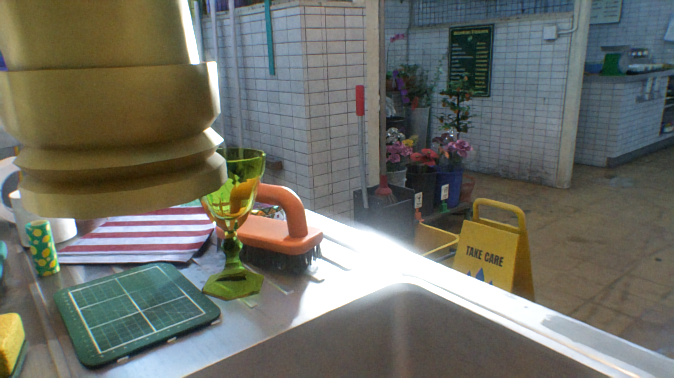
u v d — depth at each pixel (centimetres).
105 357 41.8
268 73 207.3
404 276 56.5
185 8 6.1
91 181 5.5
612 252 256.0
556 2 590.1
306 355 47.8
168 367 41.2
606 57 415.8
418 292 53.5
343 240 66.3
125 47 5.3
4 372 38.3
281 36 193.2
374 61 209.2
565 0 581.2
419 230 209.3
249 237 58.5
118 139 5.4
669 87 503.2
